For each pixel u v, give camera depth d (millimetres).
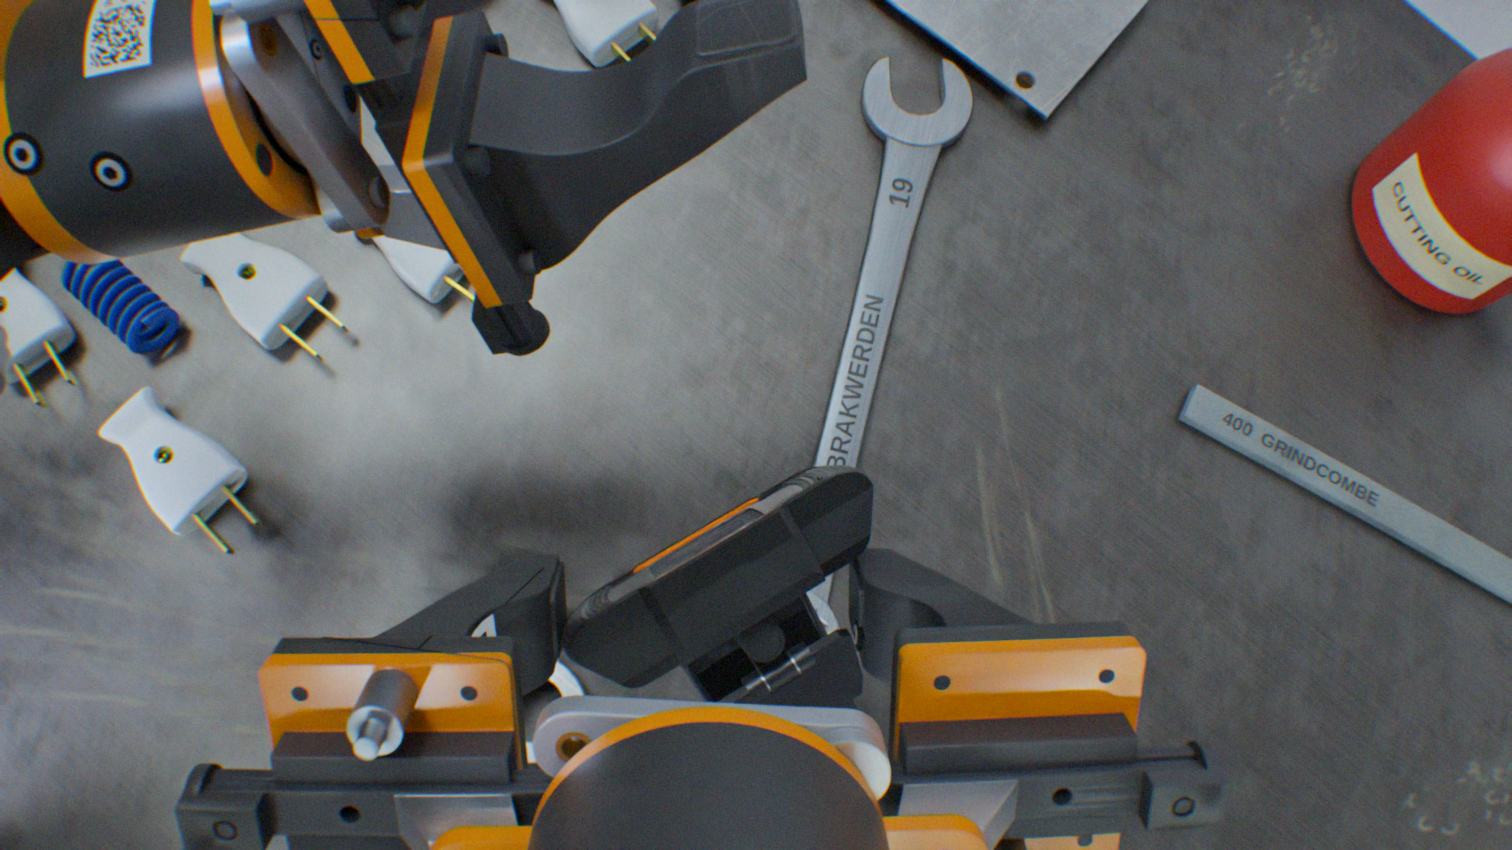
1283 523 407
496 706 201
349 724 187
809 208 422
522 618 248
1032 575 397
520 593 250
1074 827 206
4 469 381
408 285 398
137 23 200
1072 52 433
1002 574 396
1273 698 392
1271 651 396
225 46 191
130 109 202
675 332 408
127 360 393
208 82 199
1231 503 407
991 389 411
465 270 241
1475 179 364
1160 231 430
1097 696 206
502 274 242
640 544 391
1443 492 414
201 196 213
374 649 202
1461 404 423
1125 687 206
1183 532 404
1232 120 443
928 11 433
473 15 240
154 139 204
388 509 388
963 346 414
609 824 155
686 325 409
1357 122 448
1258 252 431
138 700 368
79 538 378
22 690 365
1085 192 431
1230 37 452
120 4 202
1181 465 409
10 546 376
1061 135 436
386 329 402
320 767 194
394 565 384
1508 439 421
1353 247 434
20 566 374
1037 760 200
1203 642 395
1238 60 450
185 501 367
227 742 367
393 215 253
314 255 406
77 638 371
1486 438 420
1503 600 406
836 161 427
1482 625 403
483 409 397
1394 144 409
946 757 199
